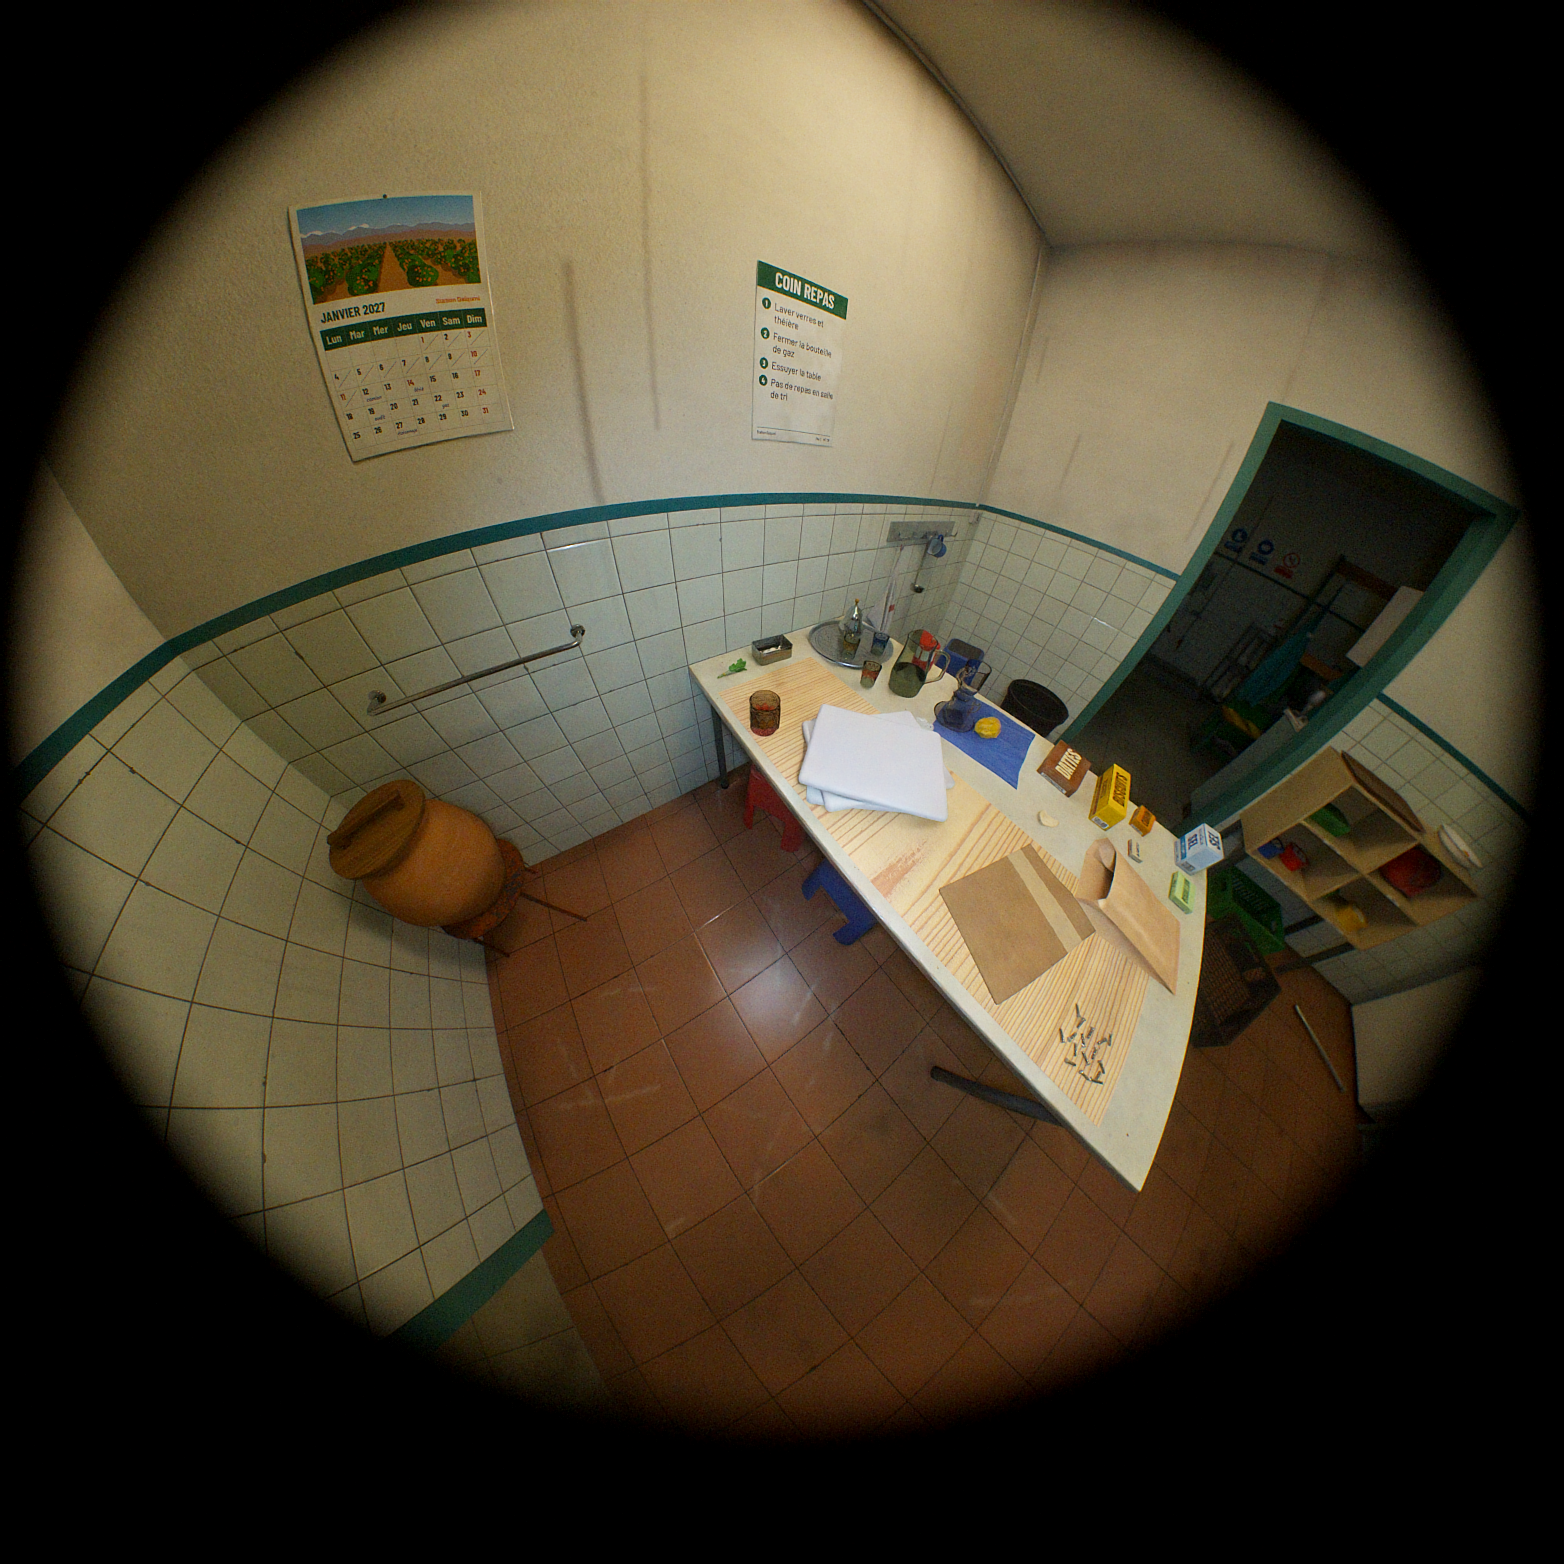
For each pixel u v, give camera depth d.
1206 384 0.573
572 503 0.572
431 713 0.582
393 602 0.435
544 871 1.050
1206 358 0.527
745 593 0.986
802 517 0.943
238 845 0.209
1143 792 1.429
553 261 0.297
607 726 0.945
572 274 0.326
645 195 0.284
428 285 0.218
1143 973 0.326
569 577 0.648
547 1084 0.523
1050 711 1.549
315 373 0.185
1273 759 0.720
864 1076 0.630
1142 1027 0.260
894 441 0.973
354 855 0.356
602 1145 0.430
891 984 0.845
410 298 0.214
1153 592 1.046
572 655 0.753
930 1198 0.345
